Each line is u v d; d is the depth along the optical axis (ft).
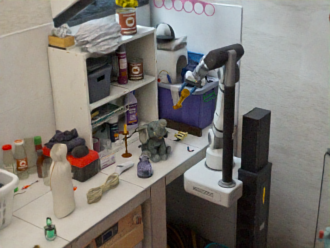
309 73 9.823
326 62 9.571
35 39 9.077
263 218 9.506
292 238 11.321
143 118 11.231
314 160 10.381
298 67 9.905
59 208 8.115
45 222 8.117
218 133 9.129
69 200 8.162
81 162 8.953
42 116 9.592
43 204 8.561
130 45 10.745
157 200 9.285
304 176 10.631
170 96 10.813
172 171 9.473
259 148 8.831
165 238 9.801
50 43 9.251
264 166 9.160
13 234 7.867
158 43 10.605
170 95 10.802
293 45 9.814
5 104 8.876
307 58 9.747
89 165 9.124
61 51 9.116
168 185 12.890
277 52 10.042
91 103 9.421
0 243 7.685
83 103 9.251
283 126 10.511
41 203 8.589
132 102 10.703
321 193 10.546
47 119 9.707
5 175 8.023
